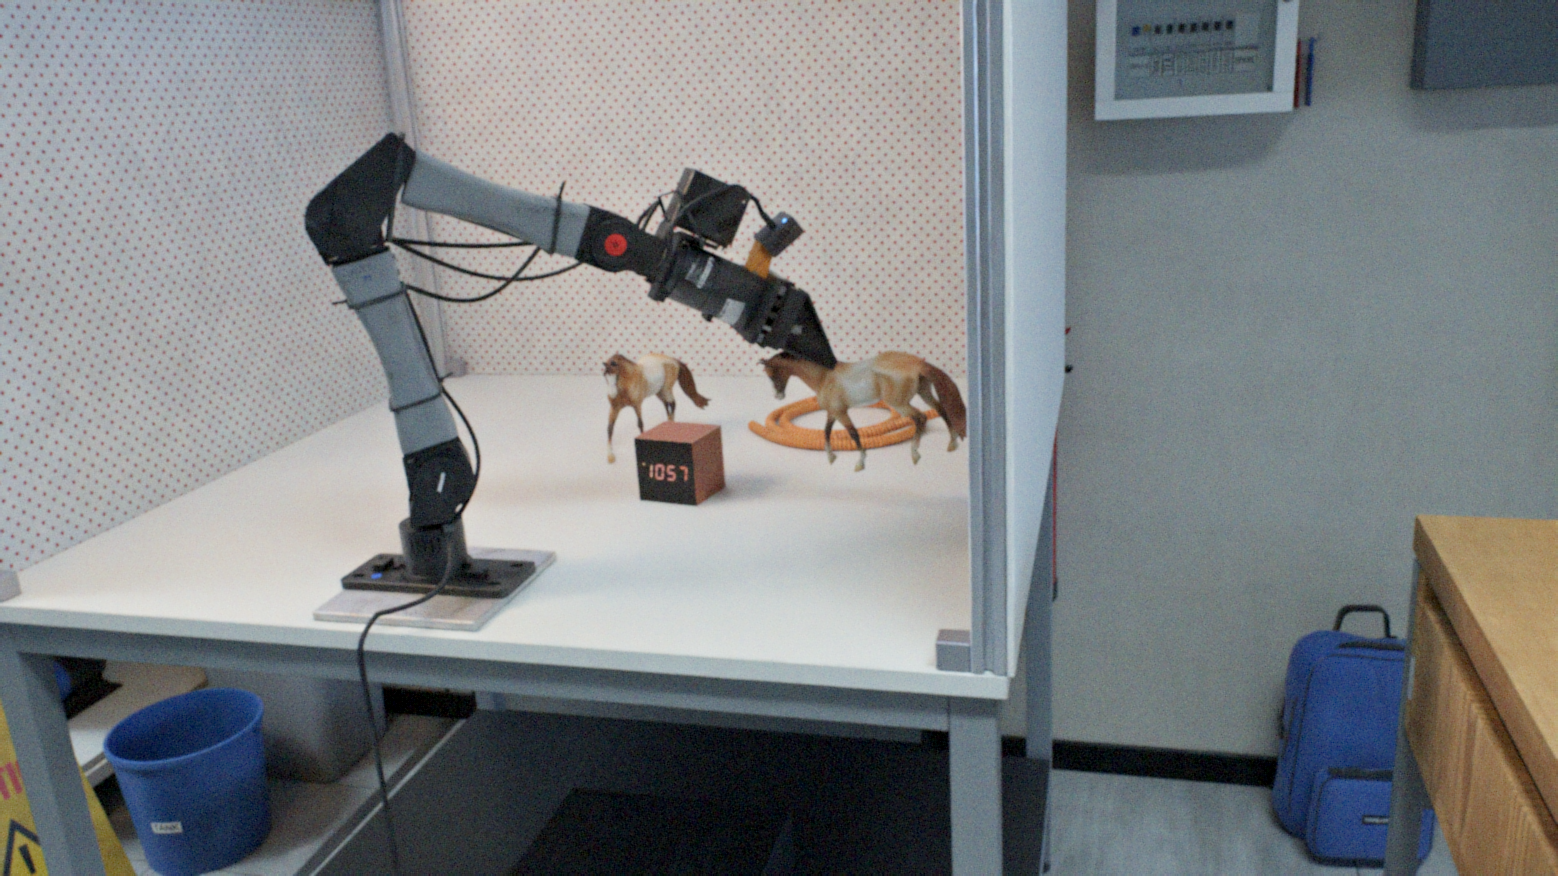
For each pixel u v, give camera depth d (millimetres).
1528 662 788
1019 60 926
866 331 1978
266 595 1258
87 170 1448
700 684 1090
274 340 1777
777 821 1631
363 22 1972
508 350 2162
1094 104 2065
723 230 1212
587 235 1175
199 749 2448
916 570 1220
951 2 1796
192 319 1618
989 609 992
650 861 1564
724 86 1922
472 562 1243
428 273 2126
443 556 1209
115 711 2560
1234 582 2246
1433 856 2112
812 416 1790
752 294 1237
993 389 930
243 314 1713
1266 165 2026
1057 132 1541
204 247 1637
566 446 1717
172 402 1587
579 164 2024
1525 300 1987
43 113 1388
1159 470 2220
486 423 1862
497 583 1204
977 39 865
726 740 2182
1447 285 2010
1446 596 933
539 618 1163
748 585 1209
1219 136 2031
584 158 2019
